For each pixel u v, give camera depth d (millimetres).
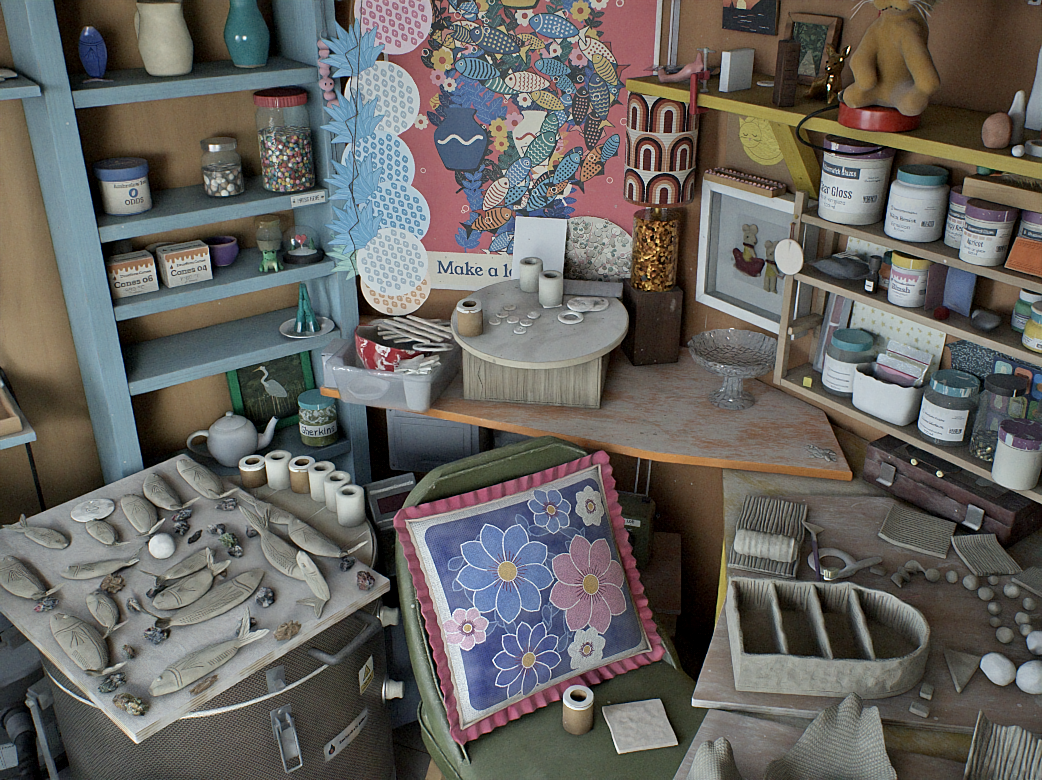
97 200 2017
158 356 2111
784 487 1745
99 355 1938
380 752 1810
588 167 2166
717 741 1147
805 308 1913
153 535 1709
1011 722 1237
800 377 1882
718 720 1243
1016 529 1575
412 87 2011
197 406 2323
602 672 1719
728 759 1134
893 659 1251
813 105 1595
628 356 2170
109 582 1582
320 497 1854
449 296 2353
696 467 2320
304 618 1534
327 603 1567
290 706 1554
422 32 1974
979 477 1640
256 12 1945
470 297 2097
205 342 2177
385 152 2055
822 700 1270
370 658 1701
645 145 1935
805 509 1648
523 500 1688
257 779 1576
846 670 1255
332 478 1831
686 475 2357
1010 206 1480
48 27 1687
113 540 1698
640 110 1915
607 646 1694
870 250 1777
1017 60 1488
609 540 1739
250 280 2071
